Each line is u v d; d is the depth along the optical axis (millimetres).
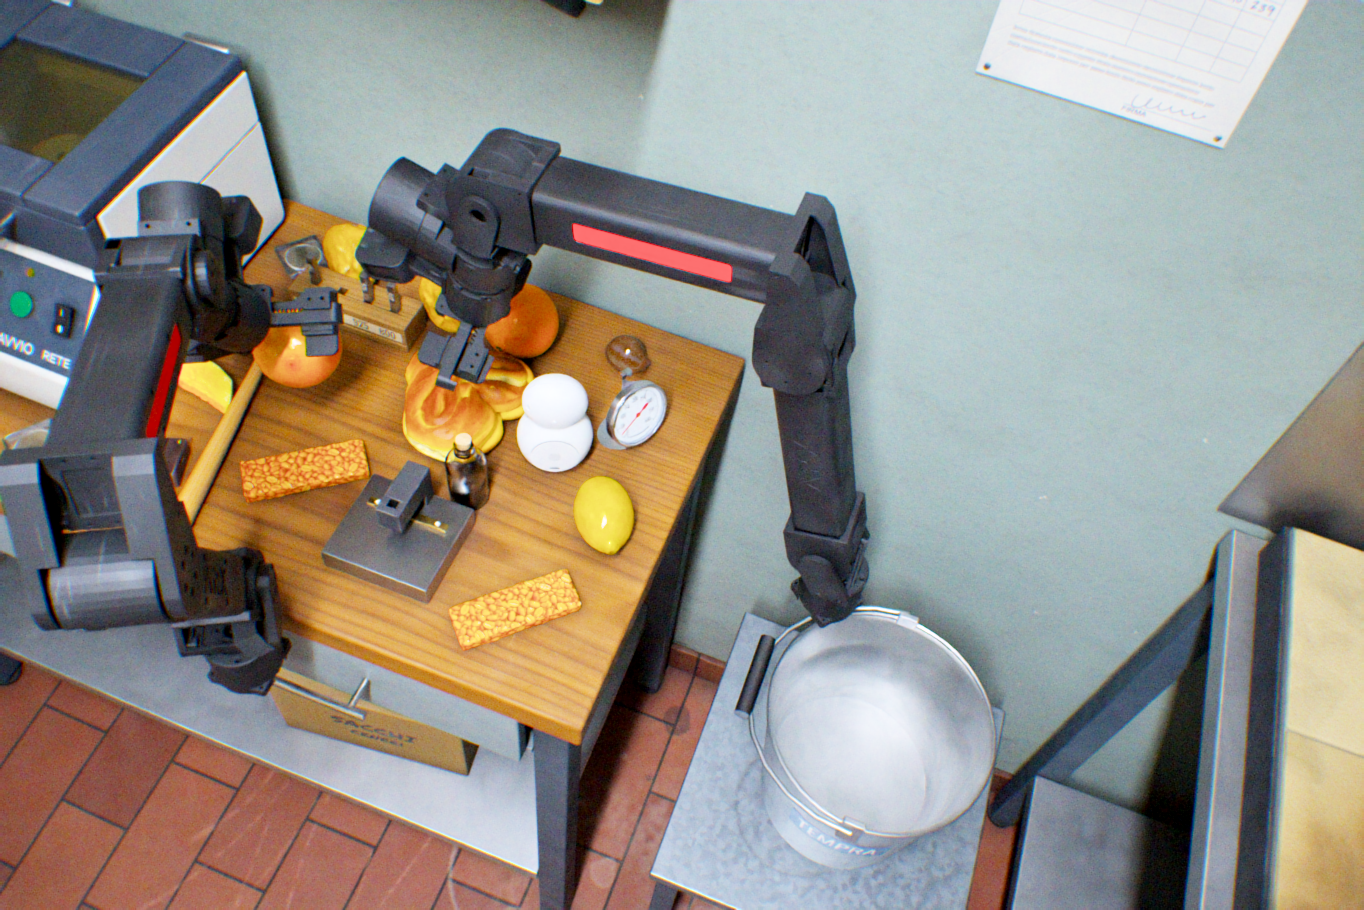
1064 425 1197
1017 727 1738
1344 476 1104
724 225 762
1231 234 952
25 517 620
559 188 784
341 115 1224
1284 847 930
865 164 1029
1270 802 965
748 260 751
